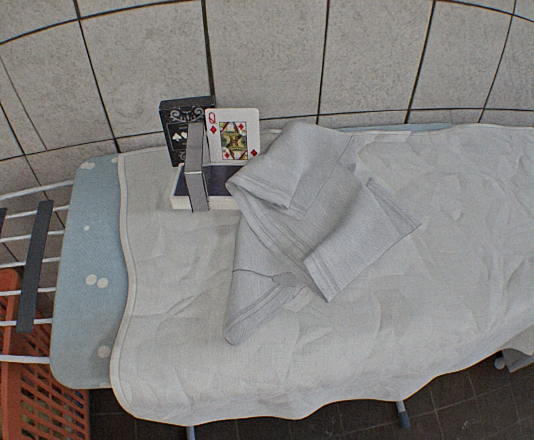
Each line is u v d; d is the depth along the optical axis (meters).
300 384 0.380
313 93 0.586
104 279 0.438
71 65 0.480
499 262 0.443
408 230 0.472
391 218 0.483
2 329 0.917
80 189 0.522
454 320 0.395
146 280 0.434
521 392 1.132
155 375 0.366
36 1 0.390
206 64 0.521
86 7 0.419
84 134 0.575
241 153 0.506
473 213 0.490
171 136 0.495
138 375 0.365
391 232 0.457
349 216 0.458
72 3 0.410
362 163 0.543
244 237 0.455
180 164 0.511
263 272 0.432
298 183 0.504
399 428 1.106
